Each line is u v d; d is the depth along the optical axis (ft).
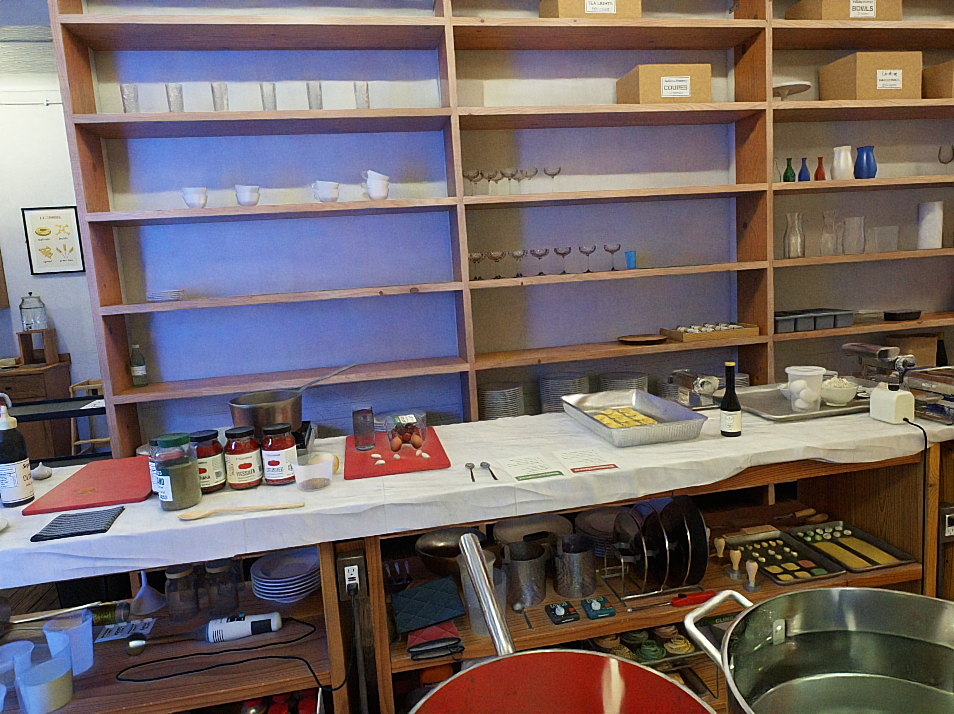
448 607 5.931
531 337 11.831
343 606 6.034
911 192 13.031
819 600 2.074
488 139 11.263
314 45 10.256
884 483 7.009
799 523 7.755
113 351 9.648
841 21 11.022
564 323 11.923
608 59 11.512
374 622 5.488
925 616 1.991
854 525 7.506
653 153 11.877
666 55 11.710
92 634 6.303
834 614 2.080
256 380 10.082
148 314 10.522
